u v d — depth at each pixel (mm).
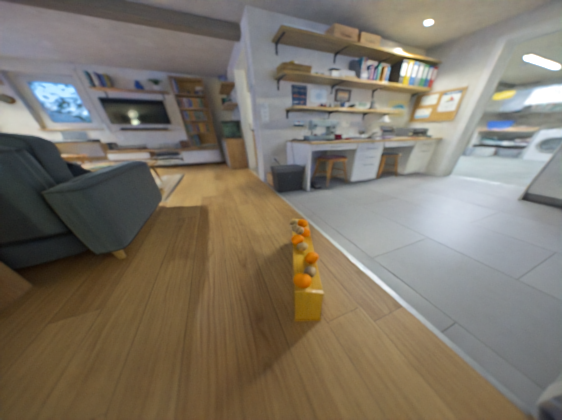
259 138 2184
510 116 4521
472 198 1786
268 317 656
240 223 1345
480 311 668
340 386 475
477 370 503
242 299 728
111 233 839
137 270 891
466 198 1788
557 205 1553
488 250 1008
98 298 740
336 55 2006
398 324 626
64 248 829
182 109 3450
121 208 933
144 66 2920
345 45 1829
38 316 669
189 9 1601
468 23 1860
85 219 767
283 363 524
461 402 445
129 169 1129
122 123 3246
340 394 461
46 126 3037
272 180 2210
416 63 2188
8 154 627
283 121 2170
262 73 1846
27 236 726
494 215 1423
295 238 786
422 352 546
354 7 1601
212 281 819
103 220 801
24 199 670
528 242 1075
